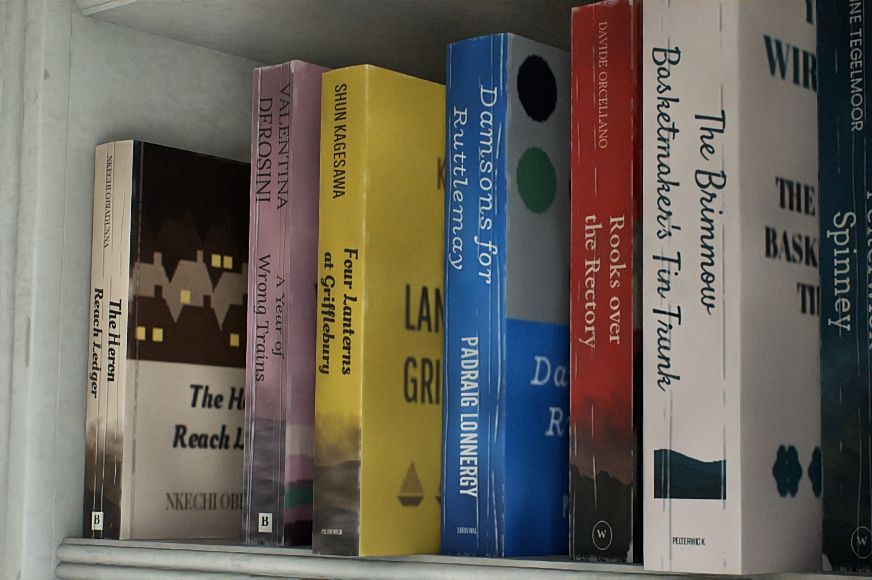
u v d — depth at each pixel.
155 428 0.721
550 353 0.608
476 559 0.570
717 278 0.495
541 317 0.605
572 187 0.577
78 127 0.737
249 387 0.681
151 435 0.719
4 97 0.742
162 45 0.775
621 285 0.561
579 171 0.576
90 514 0.715
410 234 0.601
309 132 0.684
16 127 0.740
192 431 0.736
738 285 0.491
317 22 0.748
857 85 0.522
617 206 0.565
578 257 0.573
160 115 0.771
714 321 0.494
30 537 0.705
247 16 0.740
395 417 0.589
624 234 0.562
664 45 0.514
